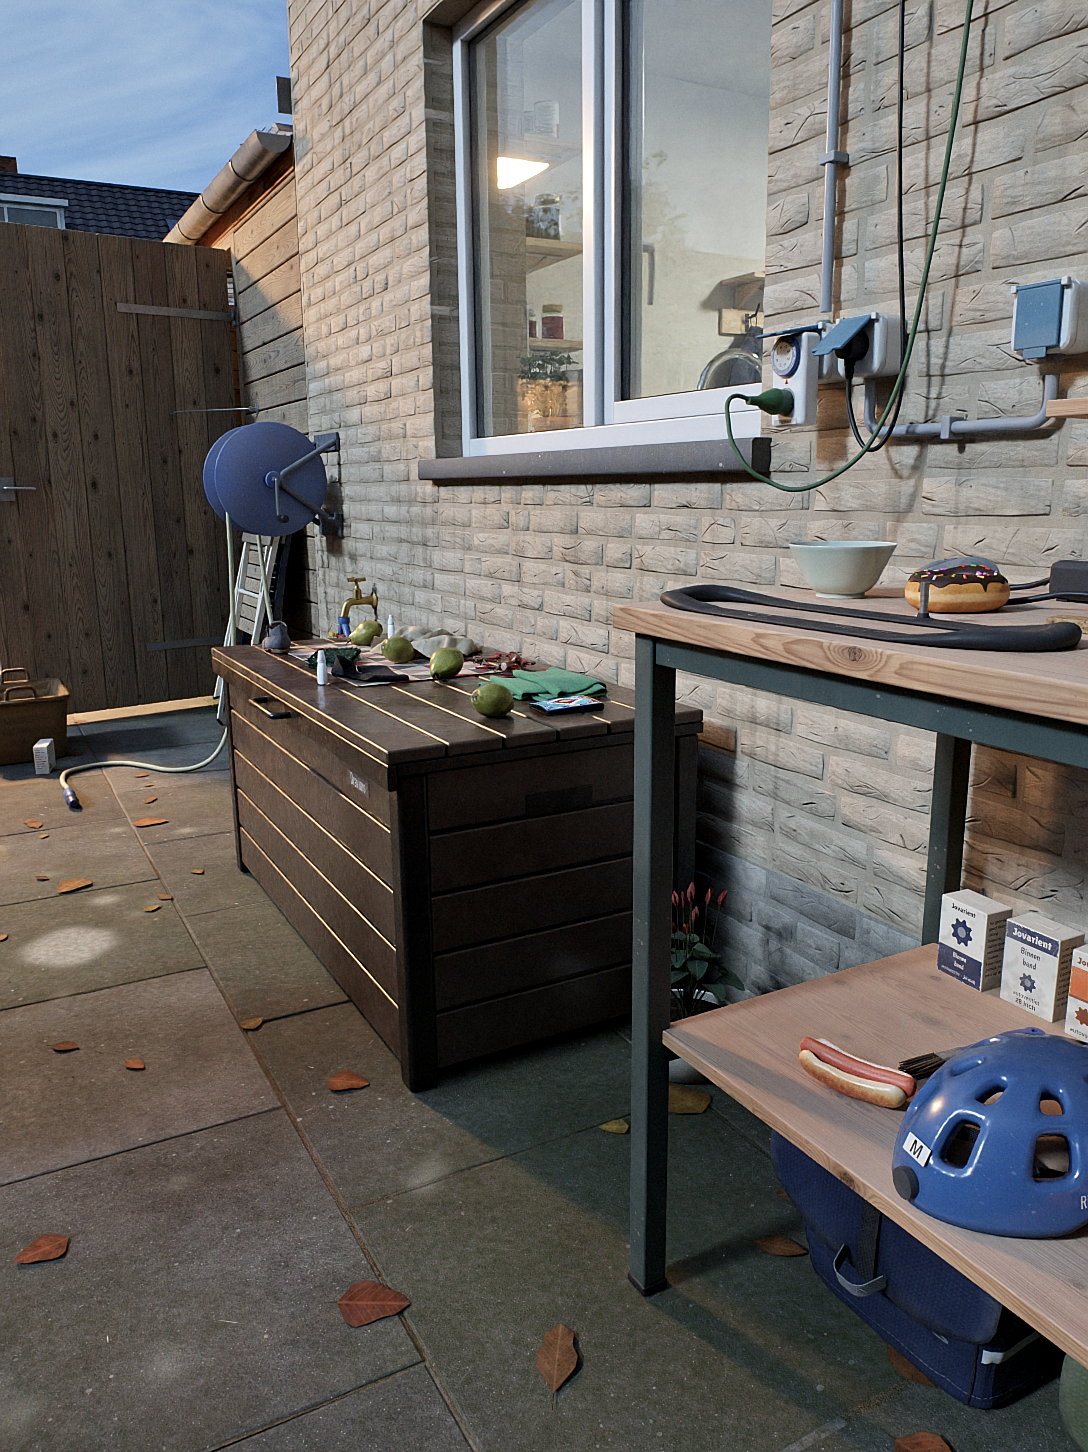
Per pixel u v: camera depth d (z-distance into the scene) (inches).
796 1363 47.61
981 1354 43.76
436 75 109.77
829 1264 51.04
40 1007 81.43
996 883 57.73
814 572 46.62
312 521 154.87
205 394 186.65
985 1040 39.95
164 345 180.68
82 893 104.54
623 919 75.27
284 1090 69.96
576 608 93.93
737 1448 43.36
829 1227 49.03
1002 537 54.80
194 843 119.20
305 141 143.72
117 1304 51.39
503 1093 69.41
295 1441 43.88
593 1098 68.74
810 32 62.23
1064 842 53.74
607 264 90.89
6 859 114.51
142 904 101.66
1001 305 53.26
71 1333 49.58
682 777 75.29
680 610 43.12
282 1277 53.18
